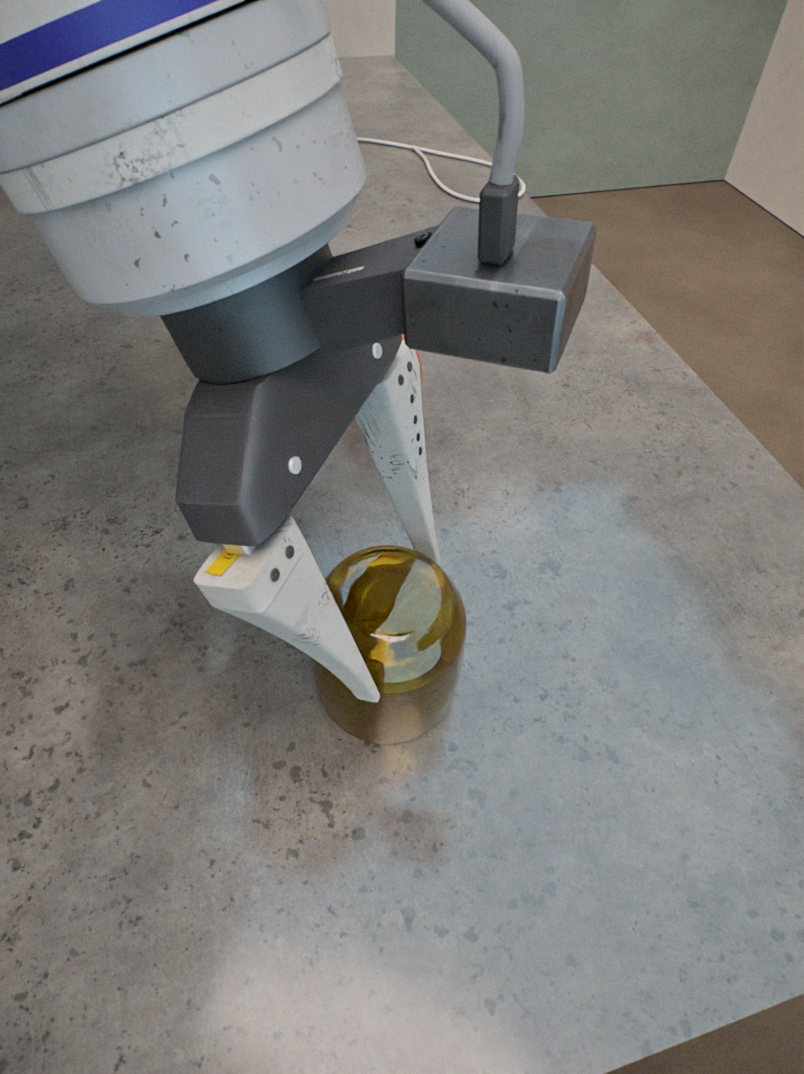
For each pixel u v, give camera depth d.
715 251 2.410
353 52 2.123
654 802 0.336
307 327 0.202
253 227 0.163
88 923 0.295
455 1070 0.265
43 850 0.315
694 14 2.303
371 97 1.011
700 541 0.448
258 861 0.314
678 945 0.295
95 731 0.353
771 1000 0.281
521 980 0.285
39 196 0.158
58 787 0.334
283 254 0.173
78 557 0.428
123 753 0.346
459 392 0.546
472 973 0.287
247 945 0.292
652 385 0.558
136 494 0.465
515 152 0.150
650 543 0.446
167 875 0.309
